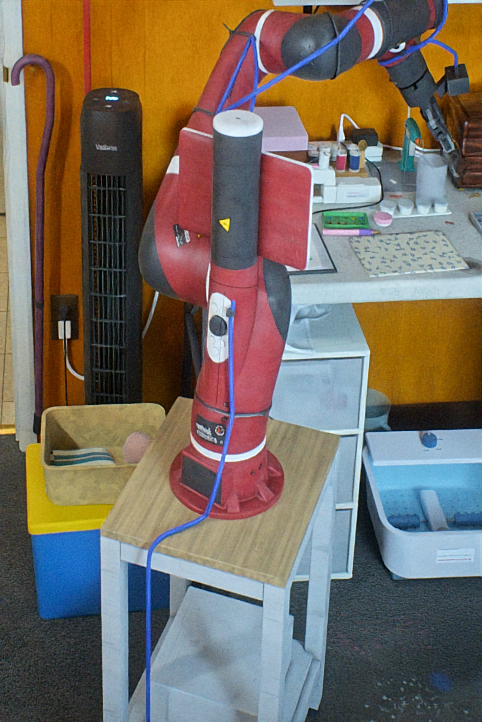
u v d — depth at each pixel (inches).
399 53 103.79
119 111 108.37
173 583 102.11
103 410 113.47
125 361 117.46
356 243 105.58
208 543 82.82
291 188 78.40
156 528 83.96
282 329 83.64
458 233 107.67
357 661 107.36
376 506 115.30
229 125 77.30
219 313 81.76
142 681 97.44
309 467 89.86
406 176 116.96
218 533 83.67
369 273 101.30
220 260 80.61
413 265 102.62
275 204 79.43
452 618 111.91
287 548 82.57
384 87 120.31
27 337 125.69
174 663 92.81
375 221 108.61
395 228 108.19
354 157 115.99
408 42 103.74
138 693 96.42
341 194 111.71
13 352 128.39
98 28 114.94
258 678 91.76
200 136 81.33
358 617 111.76
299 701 96.10
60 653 107.38
